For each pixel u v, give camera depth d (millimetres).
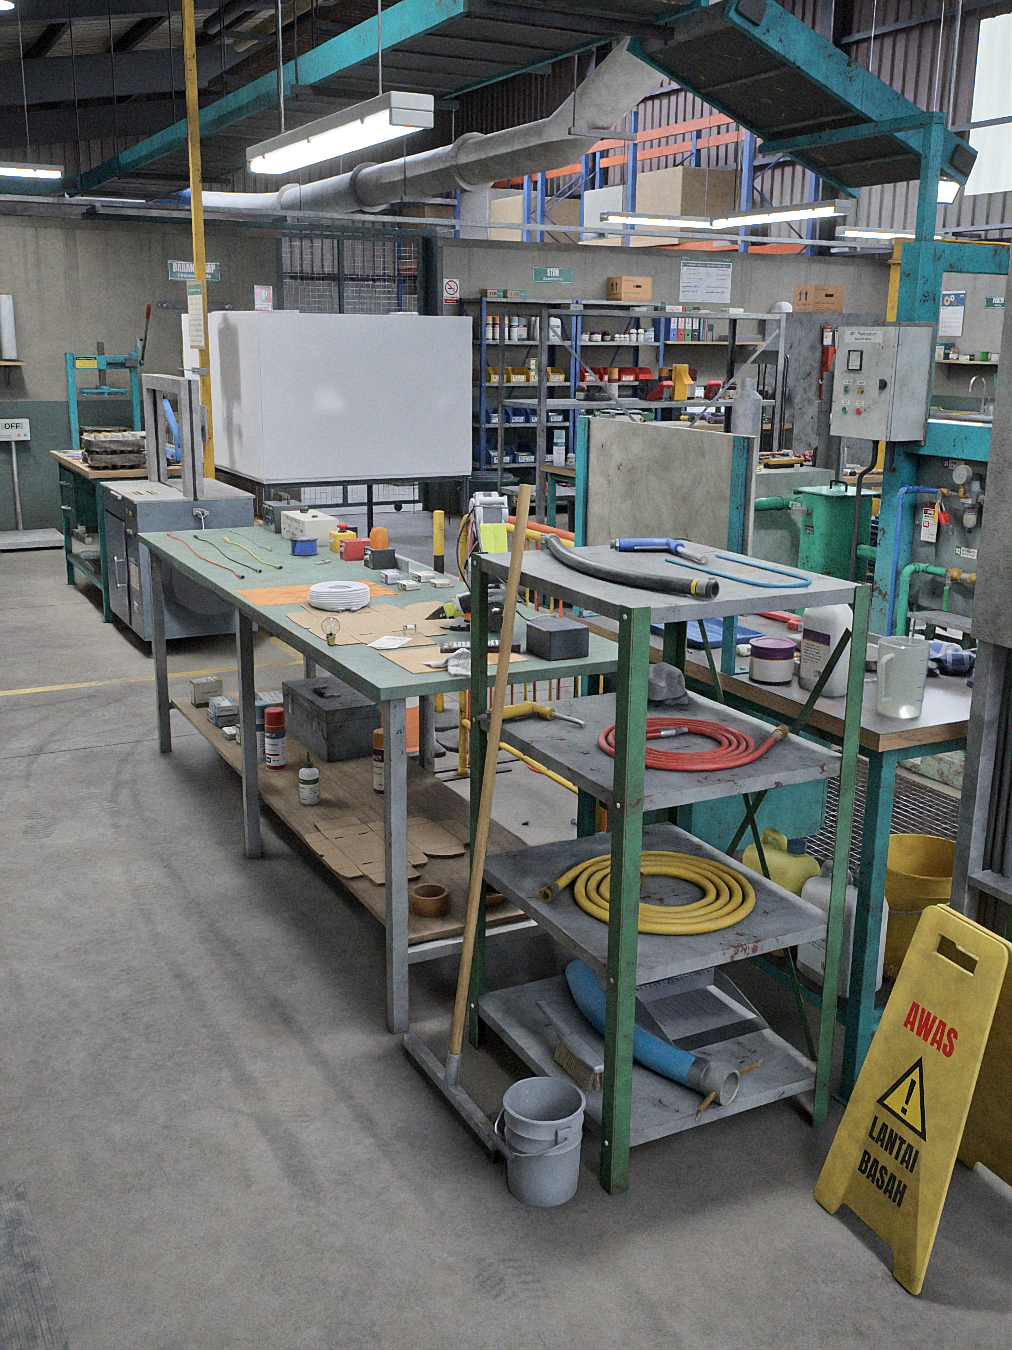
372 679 2903
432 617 3267
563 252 11858
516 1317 2205
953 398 13142
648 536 3234
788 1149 2670
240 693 3971
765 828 3128
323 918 3688
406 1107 2796
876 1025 2800
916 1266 2267
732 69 4938
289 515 4770
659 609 2255
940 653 3029
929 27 13221
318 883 3921
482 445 11430
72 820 4394
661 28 4744
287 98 6349
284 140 3860
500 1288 2271
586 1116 2580
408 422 7129
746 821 2896
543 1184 2469
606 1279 2296
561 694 6006
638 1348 2141
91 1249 2353
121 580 6790
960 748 2721
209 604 6370
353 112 3371
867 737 2590
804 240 12901
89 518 7914
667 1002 3002
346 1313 2208
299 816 3855
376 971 3388
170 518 6406
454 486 11893
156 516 6372
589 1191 2531
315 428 6886
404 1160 2618
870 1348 2148
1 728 5386
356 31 5431
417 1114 2772
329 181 11515
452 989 3300
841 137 5023
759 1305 2239
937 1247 2388
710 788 2403
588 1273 2310
